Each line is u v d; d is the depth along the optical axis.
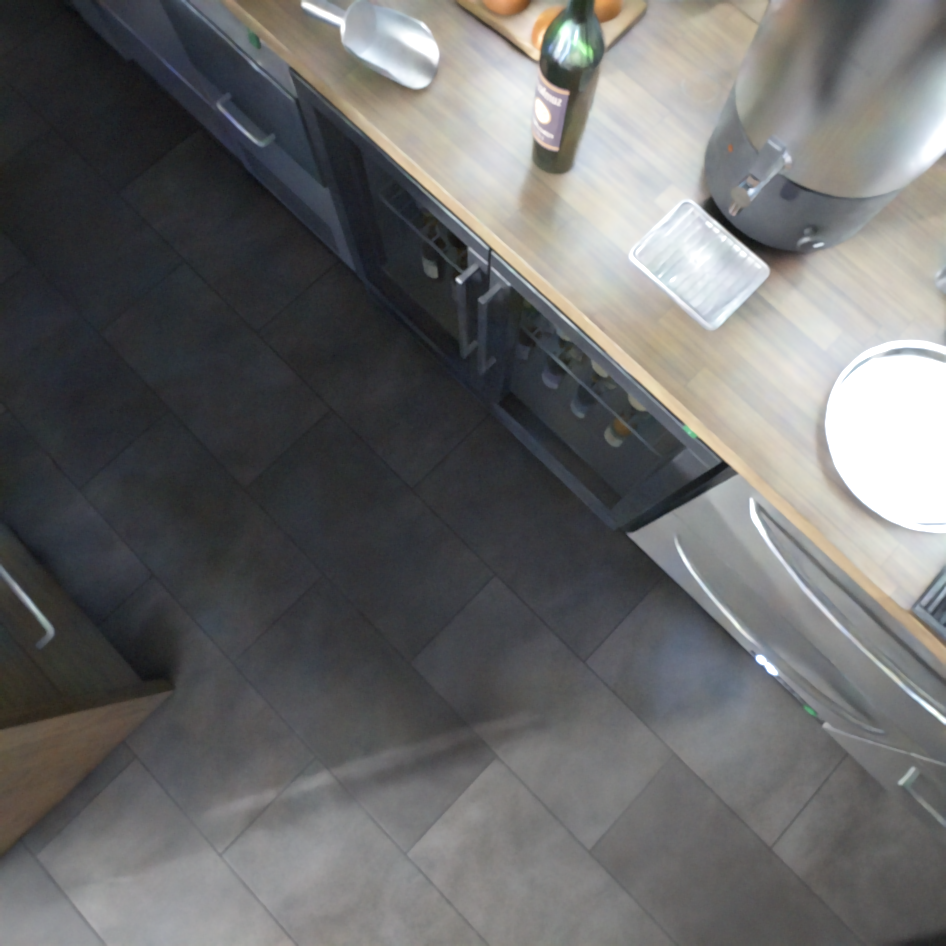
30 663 1.219
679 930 1.538
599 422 1.604
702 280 0.888
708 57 0.966
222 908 1.530
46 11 2.026
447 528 1.721
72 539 1.697
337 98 0.950
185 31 1.328
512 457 1.762
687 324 0.878
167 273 1.853
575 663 1.658
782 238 0.865
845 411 0.854
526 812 1.585
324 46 0.957
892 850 1.581
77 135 1.938
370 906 1.536
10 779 1.207
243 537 1.706
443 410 1.785
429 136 0.929
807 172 0.745
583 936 1.532
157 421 1.765
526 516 1.731
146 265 1.857
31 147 1.928
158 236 1.876
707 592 1.284
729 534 1.108
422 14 0.972
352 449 1.759
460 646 1.661
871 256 0.904
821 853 1.577
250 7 0.969
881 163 0.704
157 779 1.584
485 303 1.060
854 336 0.879
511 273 1.000
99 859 1.546
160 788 1.580
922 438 0.849
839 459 0.841
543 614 1.681
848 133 0.677
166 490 1.727
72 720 1.228
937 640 0.800
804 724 1.637
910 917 1.552
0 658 1.158
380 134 0.932
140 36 1.626
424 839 1.568
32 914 1.519
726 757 1.618
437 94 0.944
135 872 1.541
